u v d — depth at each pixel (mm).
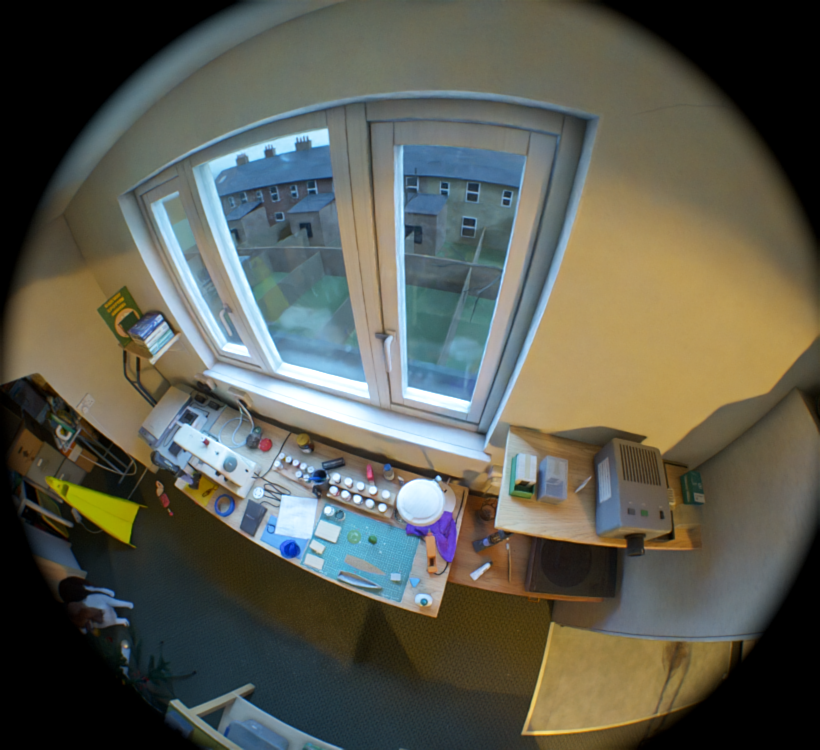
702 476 621
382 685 991
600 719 661
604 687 829
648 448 601
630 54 117
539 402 688
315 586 1386
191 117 287
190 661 836
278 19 142
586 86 184
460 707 891
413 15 155
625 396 572
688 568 522
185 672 762
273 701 810
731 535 406
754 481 387
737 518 408
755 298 261
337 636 1185
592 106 204
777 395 343
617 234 331
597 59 145
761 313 268
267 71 231
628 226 314
